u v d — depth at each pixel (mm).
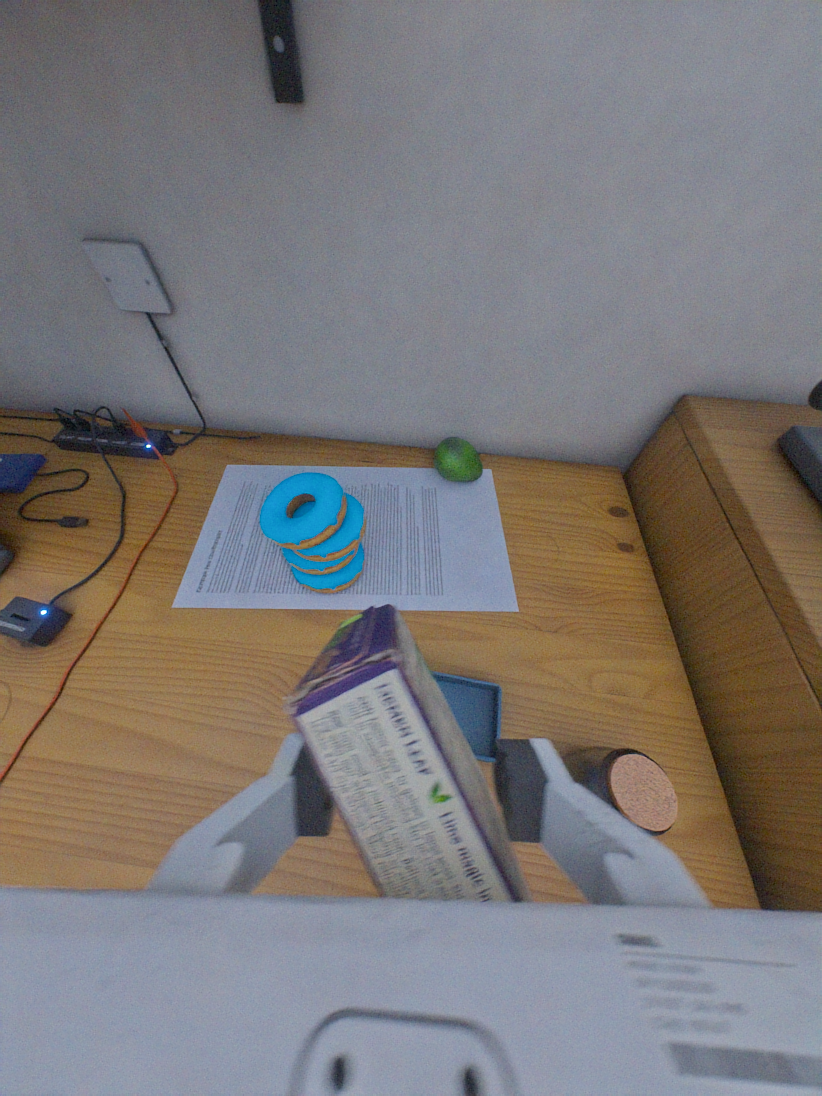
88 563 484
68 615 434
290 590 467
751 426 454
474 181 344
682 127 303
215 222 395
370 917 50
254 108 322
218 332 500
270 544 506
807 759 297
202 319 487
